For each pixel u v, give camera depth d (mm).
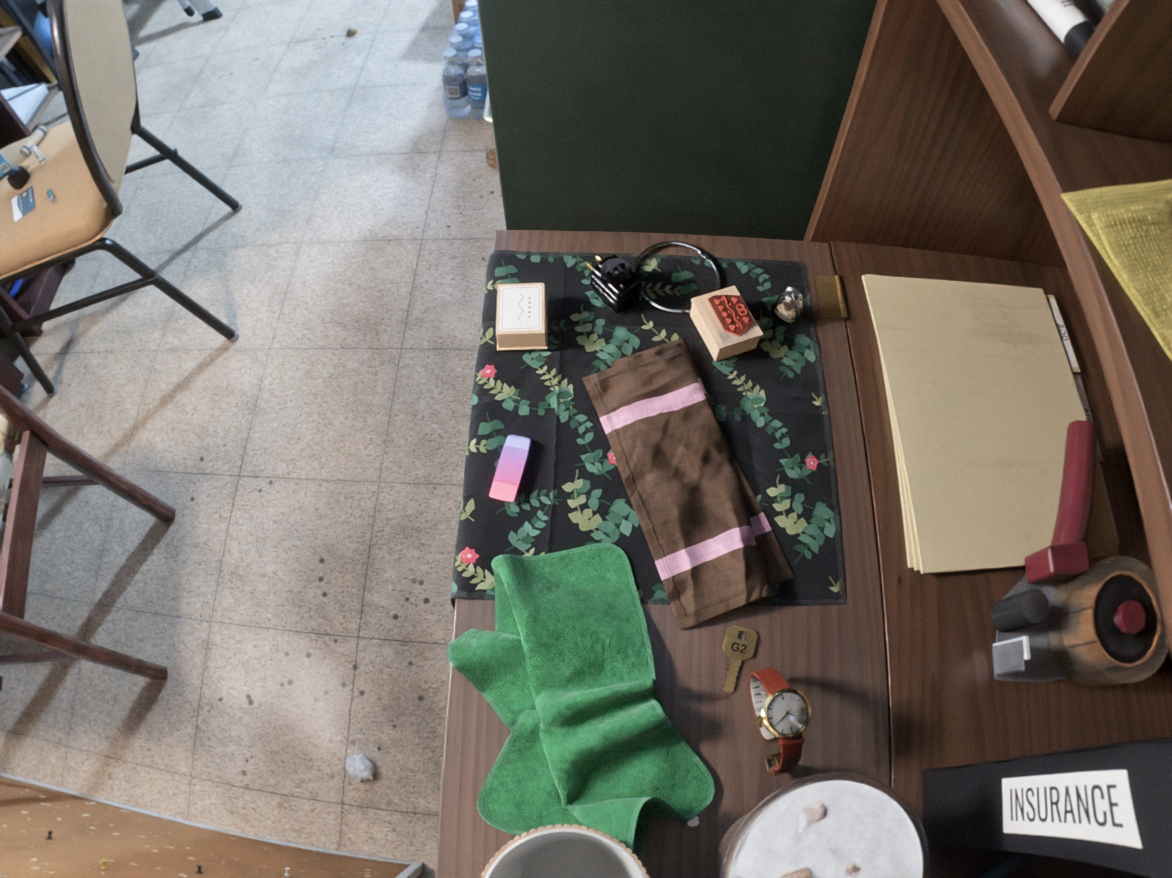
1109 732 485
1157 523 216
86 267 1721
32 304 1594
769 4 517
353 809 1153
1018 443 594
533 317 640
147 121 1989
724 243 711
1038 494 572
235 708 1231
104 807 1088
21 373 1502
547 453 615
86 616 1304
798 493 593
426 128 1871
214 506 1409
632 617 547
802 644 539
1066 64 323
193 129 1944
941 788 451
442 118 1887
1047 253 682
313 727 1218
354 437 1469
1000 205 632
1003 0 352
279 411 1501
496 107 638
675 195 732
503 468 600
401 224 1716
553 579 563
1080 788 293
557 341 662
